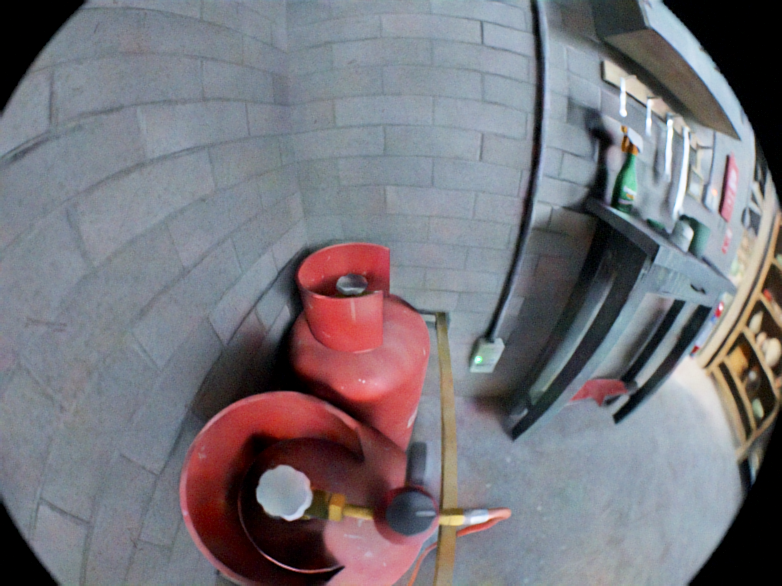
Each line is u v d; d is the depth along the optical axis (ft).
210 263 1.008
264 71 0.987
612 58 0.517
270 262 1.587
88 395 0.363
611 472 1.922
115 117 0.303
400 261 2.215
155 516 0.471
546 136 1.223
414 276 2.295
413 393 1.587
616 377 2.872
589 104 0.949
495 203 1.732
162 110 0.487
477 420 3.161
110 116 0.281
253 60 0.845
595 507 1.623
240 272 1.262
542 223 1.738
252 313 1.414
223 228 1.067
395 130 1.505
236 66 0.750
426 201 1.831
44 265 0.211
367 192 1.851
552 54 0.787
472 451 2.799
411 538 0.516
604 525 1.327
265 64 0.963
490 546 1.722
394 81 1.254
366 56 1.135
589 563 0.973
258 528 0.620
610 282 1.895
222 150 0.919
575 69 0.792
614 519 1.310
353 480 0.814
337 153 1.667
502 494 2.243
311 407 0.773
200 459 0.580
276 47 0.975
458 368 3.064
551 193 1.554
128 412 0.522
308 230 2.131
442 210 1.857
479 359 2.706
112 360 0.486
